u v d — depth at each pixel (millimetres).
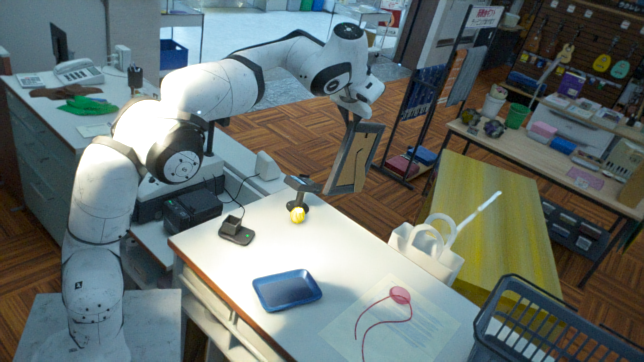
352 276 1525
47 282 2285
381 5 7893
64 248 893
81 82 2276
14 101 2163
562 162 3401
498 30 8227
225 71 811
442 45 7531
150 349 1145
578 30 6432
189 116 776
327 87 973
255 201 1771
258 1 8967
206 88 785
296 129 4510
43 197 2178
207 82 787
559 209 3815
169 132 758
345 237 1703
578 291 3241
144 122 785
